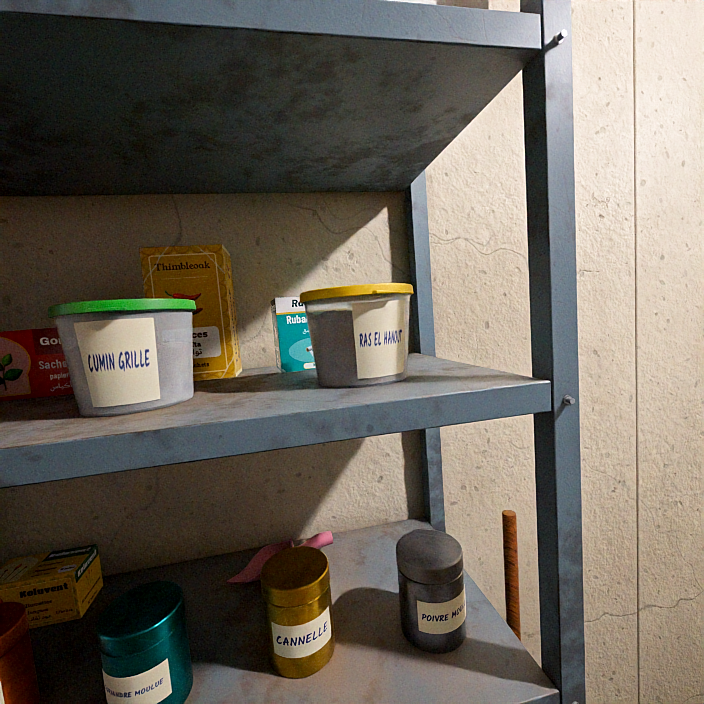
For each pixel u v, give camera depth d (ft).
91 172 1.621
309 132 1.422
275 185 1.940
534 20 1.049
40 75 1.007
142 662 1.196
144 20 0.862
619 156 2.487
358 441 2.276
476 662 1.368
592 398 2.588
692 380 2.749
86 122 1.243
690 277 2.676
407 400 1.059
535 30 1.052
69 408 1.302
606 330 2.569
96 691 1.369
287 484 2.209
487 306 2.378
